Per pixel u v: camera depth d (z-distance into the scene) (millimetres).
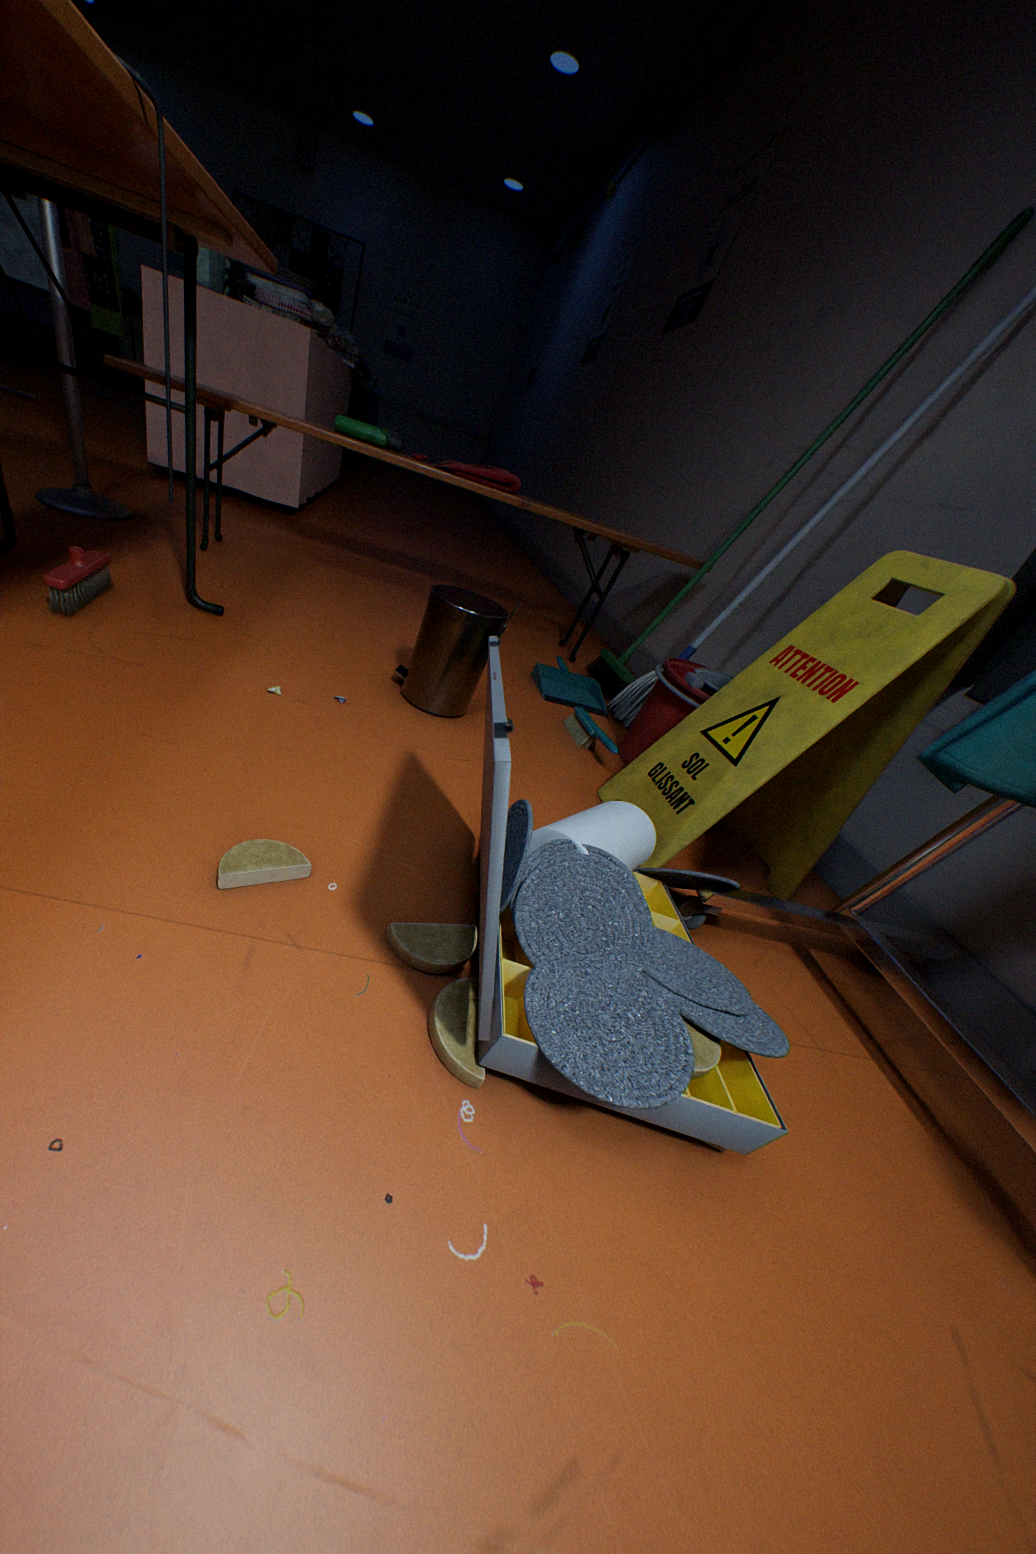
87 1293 364
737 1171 569
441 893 785
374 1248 428
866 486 1301
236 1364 357
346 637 1537
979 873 908
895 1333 487
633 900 612
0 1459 303
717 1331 449
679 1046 506
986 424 1062
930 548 1115
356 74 4552
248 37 4572
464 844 898
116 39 5360
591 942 598
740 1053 588
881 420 1302
